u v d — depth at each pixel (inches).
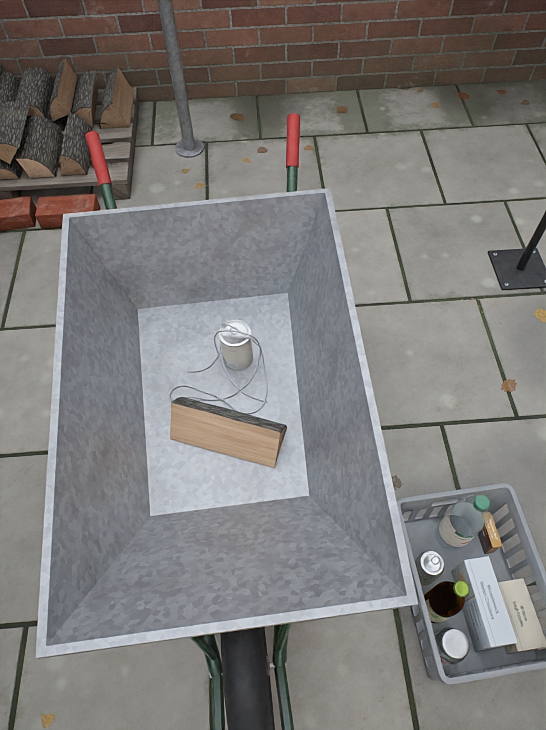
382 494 36.96
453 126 94.27
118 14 86.36
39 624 32.61
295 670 51.91
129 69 93.76
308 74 96.82
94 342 47.44
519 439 63.89
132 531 43.30
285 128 94.51
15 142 78.49
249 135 93.60
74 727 49.74
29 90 86.34
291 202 52.18
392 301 74.76
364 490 39.23
